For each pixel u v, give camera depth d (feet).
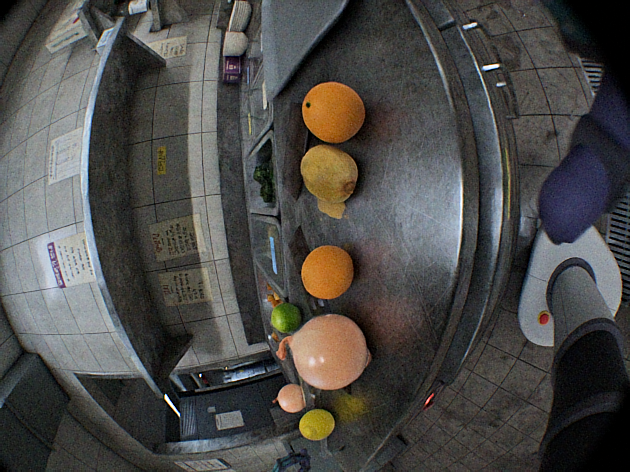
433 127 0.272
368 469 2.379
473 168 0.261
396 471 2.857
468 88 0.410
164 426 5.325
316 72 0.557
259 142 1.360
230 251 2.345
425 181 0.328
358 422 0.644
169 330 2.229
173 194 2.007
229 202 2.234
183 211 2.096
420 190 0.344
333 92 0.351
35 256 1.090
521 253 1.287
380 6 0.206
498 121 0.396
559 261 0.522
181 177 2.007
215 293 2.428
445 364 0.728
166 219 2.025
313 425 0.783
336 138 0.432
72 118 1.066
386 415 0.475
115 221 1.388
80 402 1.410
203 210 2.193
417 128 0.306
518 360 1.096
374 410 0.540
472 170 0.259
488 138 0.429
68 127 1.073
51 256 1.272
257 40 1.107
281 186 1.098
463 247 0.276
